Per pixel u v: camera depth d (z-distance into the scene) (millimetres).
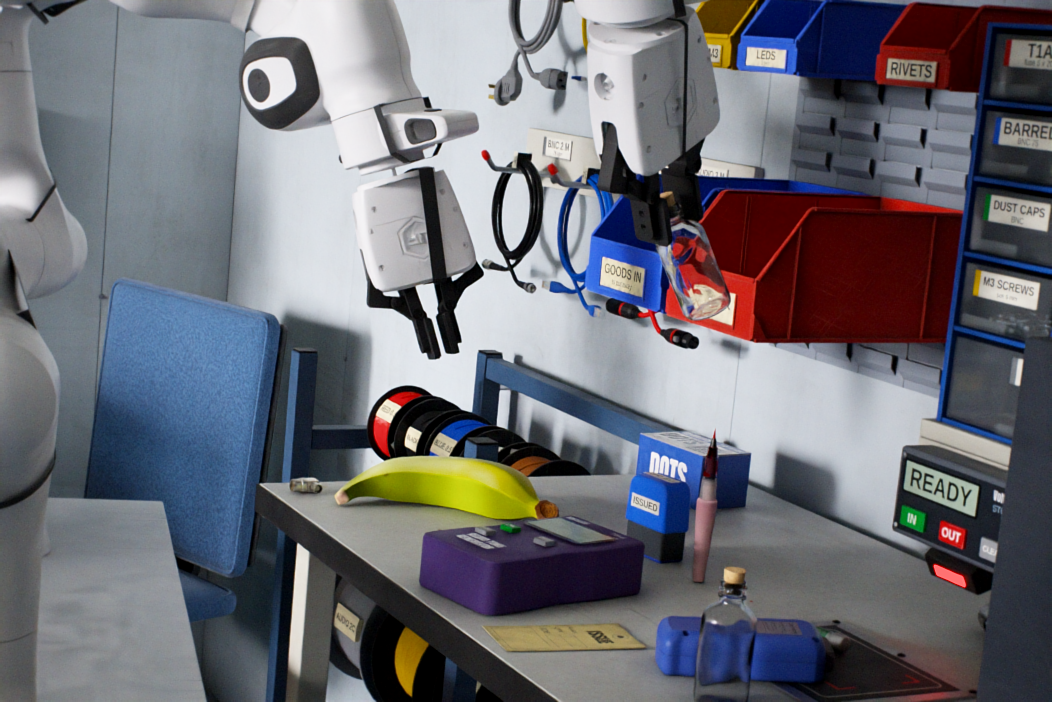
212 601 2996
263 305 3564
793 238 1712
